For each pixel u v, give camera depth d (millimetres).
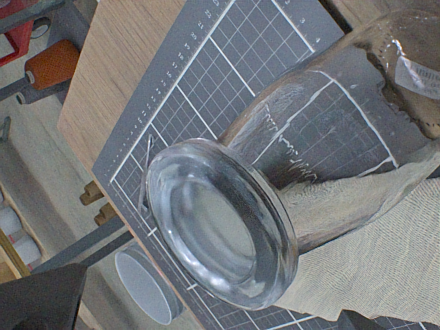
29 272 1412
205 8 292
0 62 2382
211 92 322
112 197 492
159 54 340
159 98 363
